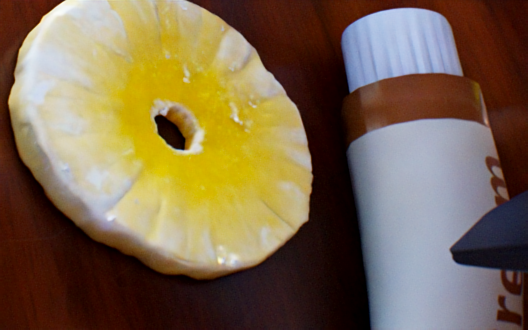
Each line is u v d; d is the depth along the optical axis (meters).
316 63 0.281
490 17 0.347
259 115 0.244
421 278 0.226
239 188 0.229
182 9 0.246
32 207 0.205
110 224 0.203
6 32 0.224
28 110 0.206
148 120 0.226
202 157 0.229
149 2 0.241
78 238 0.208
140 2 0.239
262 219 0.228
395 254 0.232
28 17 0.230
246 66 0.251
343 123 0.262
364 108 0.253
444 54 0.260
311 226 0.248
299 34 0.283
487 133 0.249
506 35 0.347
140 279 0.212
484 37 0.338
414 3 0.324
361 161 0.250
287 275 0.235
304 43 0.282
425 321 0.223
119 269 0.210
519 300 0.234
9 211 0.202
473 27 0.337
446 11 0.333
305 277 0.238
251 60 0.253
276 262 0.236
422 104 0.246
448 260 0.227
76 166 0.204
